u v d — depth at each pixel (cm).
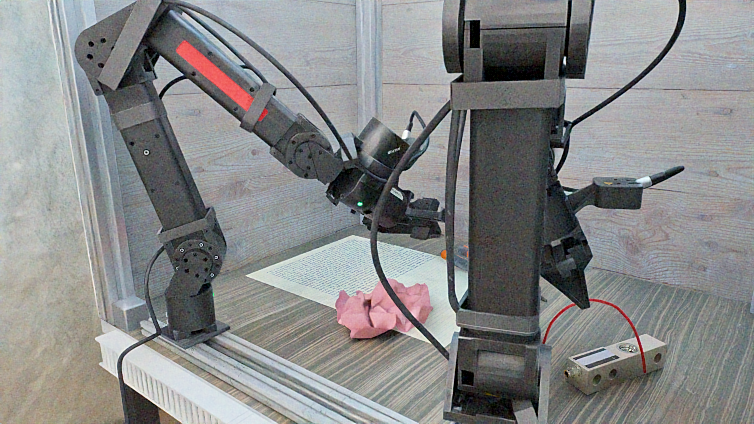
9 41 129.1
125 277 79.8
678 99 84.3
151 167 64.1
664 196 88.6
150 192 65.0
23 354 142.4
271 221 105.7
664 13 83.0
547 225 59.0
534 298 39.3
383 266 101.2
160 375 67.1
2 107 130.0
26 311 141.4
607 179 59.8
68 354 151.9
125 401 68.1
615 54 88.6
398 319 74.3
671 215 88.6
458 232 115.4
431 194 117.7
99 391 160.9
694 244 87.3
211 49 61.9
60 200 143.9
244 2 92.9
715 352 70.4
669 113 85.5
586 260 58.9
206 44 61.7
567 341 73.6
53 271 145.2
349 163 66.0
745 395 61.4
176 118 86.4
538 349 41.9
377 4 114.1
